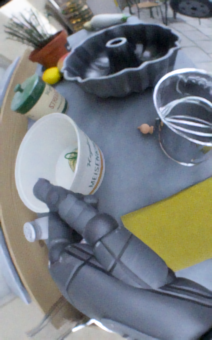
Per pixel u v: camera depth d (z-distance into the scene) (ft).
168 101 0.557
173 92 0.501
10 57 0.751
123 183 0.829
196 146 0.430
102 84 0.574
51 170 0.900
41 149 0.751
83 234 0.183
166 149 0.690
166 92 0.475
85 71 0.781
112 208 0.850
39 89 0.569
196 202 0.703
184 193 0.714
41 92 0.601
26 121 1.042
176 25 2.870
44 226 0.731
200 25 2.511
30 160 0.706
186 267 0.731
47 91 0.643
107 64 0.815
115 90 0.632
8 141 0.814
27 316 0.671
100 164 0.760
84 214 0.189
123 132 0.819
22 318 0.607
